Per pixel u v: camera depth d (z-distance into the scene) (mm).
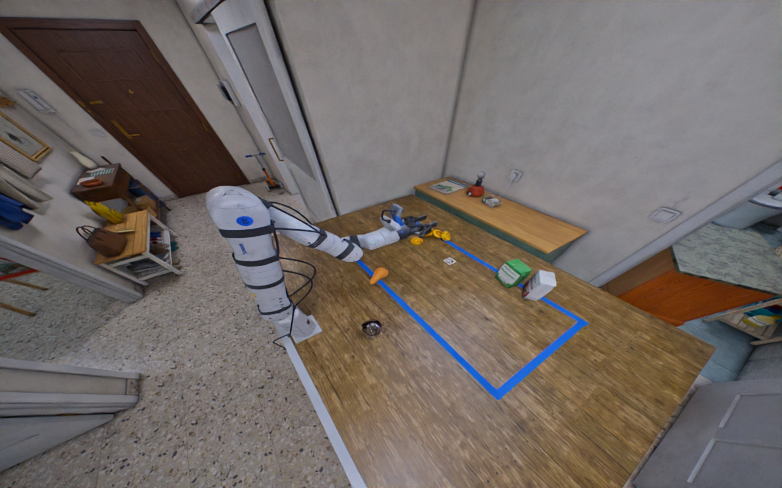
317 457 1205
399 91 1377
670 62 862
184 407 1389
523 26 1128
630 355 828
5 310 1963
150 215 2432
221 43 2045
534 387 755
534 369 798
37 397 1030
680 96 887
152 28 2282
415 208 1646
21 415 1031
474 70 1419
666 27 828
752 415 1063
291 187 3400
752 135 815
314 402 736
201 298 2021
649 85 930
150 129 2801
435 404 724
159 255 2194
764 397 1108
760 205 2325
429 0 1122
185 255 2470
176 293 2070
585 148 1207
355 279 1134
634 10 860
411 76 1347
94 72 2306
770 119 773
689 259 1263
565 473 600
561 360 819
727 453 979
